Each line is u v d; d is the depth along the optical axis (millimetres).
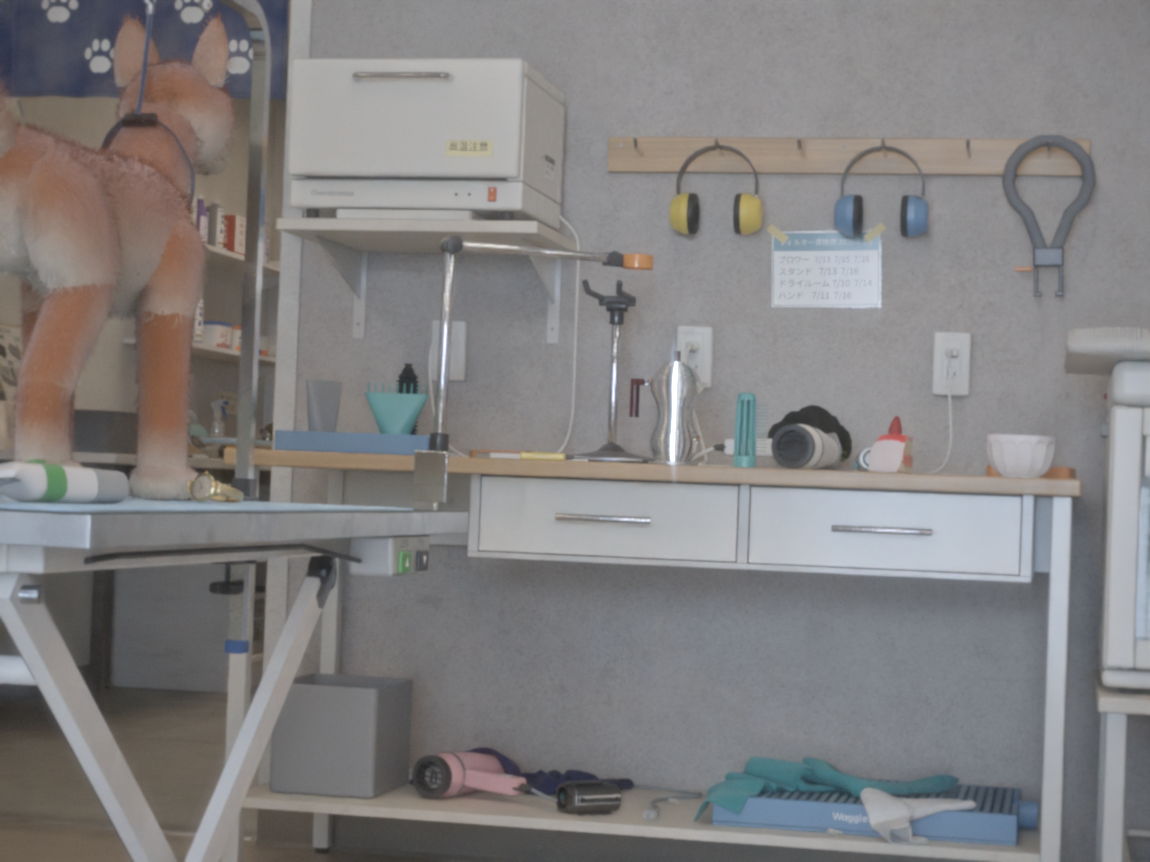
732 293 4428
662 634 4436
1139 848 4231
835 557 3845
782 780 3995
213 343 8373
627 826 3872
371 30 4602
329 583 2501
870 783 3950
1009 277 4315
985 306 4323
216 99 2568
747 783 3955
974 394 4322
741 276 4425
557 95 4401
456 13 4565
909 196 4277
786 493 3866
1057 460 4285
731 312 4427
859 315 4373
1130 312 4265
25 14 4835
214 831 2198
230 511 2065
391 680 4298
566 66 4513
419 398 4245
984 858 3743
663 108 4468
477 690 4512
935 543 3810
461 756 4130
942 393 4307
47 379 2116
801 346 4395
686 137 4441
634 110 4481
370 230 4193
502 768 4228
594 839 4450
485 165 4128
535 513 3959
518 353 4516
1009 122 4324
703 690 4415
